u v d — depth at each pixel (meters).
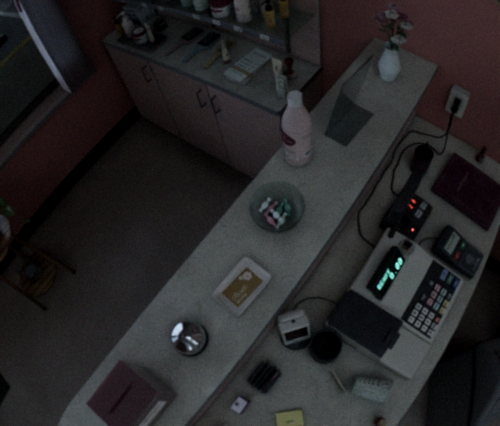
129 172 2.469
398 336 0.969
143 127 2.645
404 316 1.023
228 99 1.654
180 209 2.276
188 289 0.911
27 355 1.947
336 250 1.219
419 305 1.023
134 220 2.287
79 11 1.818
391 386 0.925
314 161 1.032
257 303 0.872
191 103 1.916
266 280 0.893
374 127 1.060
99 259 2.194
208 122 1.969
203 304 0.888
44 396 1.811
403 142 1.378
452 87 1.196
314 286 1.175
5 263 2.251
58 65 1.834
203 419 1.023
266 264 0.914
